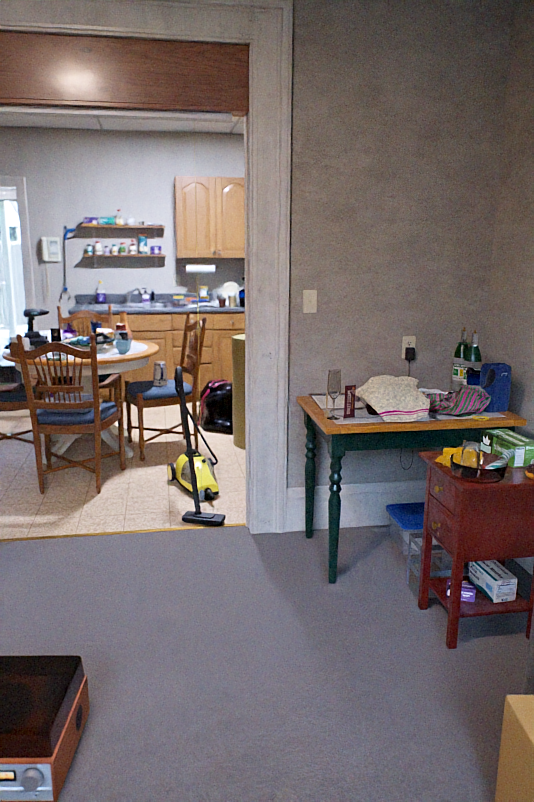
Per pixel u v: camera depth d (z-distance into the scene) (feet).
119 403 13.572
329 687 7.243
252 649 7.920
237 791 5.856
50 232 20.456
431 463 8.094
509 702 5.357
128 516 11.802
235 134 20.678
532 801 4.926
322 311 10.452
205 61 9.367
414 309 10.701
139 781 5.962
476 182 10.371
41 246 20.417
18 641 8.063
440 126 10.068
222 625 8.420
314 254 10.214
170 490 13.065
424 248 10.485
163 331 19.815
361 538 10.946
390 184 10.152
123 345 14.412
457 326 10.897
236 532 11.158
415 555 10.350
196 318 19.823
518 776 5.183
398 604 8.930
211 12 9.118
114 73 9.209
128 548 10.553
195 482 11.749
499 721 6.733
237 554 10.362
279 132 9.628
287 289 10.188
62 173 20.111
